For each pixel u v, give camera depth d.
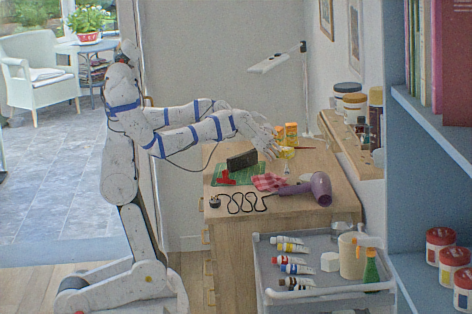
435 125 1.292
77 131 7.643
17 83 7.891
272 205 3.153
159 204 4.816
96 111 8.310
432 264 1.604
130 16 3.880
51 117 8.226
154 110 3.637
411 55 1.448
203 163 3.700
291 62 4.593
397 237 1.660
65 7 8.891
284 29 4.534
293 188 3.203
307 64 4.552
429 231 1.615
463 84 1.251
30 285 4.604
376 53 2.678
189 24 4.501
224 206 3.180
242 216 3.081
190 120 3.625
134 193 3.323
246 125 3.322
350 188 3.261
